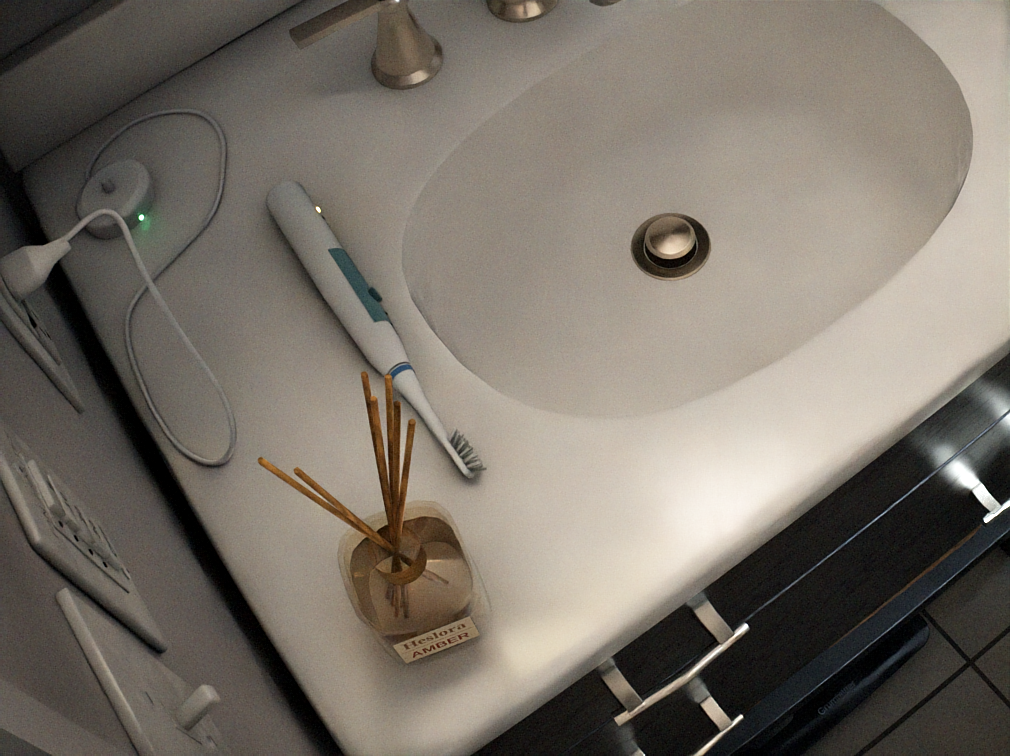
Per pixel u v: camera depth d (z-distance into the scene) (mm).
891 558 1178
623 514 768
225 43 976
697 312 997
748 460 785
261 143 926
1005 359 956
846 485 907
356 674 715
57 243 625
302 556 755
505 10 979
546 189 1026
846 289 1000
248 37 984
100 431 708
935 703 1573
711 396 811
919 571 1331
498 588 743
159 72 950
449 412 806
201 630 613
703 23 1016
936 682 1588
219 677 573
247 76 962
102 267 870
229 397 814
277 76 961
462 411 807
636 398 955
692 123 1075
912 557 1238
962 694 1577
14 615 316
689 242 1013
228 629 709
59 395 635
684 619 882
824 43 1044
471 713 702
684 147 1073
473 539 760
